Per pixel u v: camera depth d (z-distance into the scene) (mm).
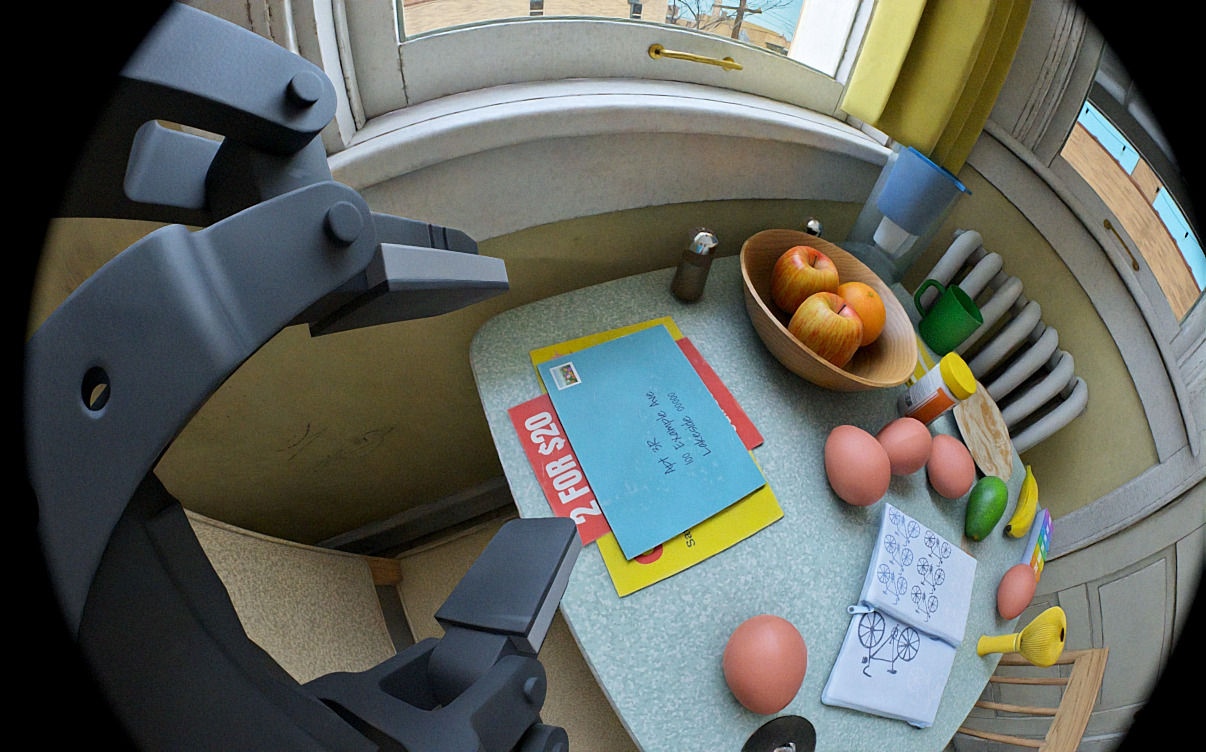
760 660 162
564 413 284
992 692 420
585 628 211
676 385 310
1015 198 294
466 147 183
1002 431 330
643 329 346
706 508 257
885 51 172
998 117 226
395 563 423
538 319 343
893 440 262
